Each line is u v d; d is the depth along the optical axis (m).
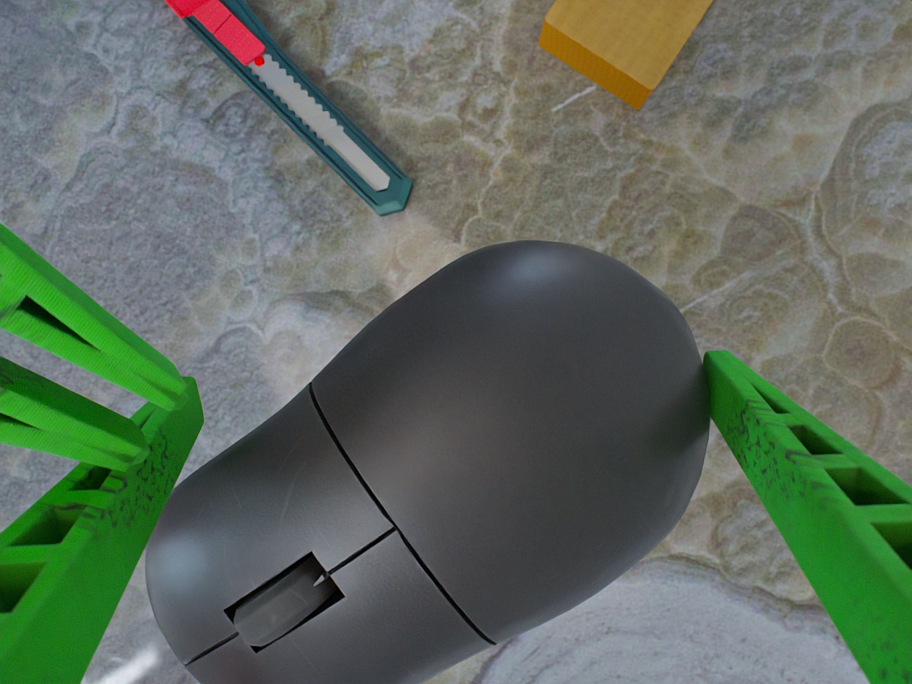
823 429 0.107
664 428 0.118
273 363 0.374
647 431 0.116
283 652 0.121
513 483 0.112
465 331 0.114
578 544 0.115
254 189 0.371
